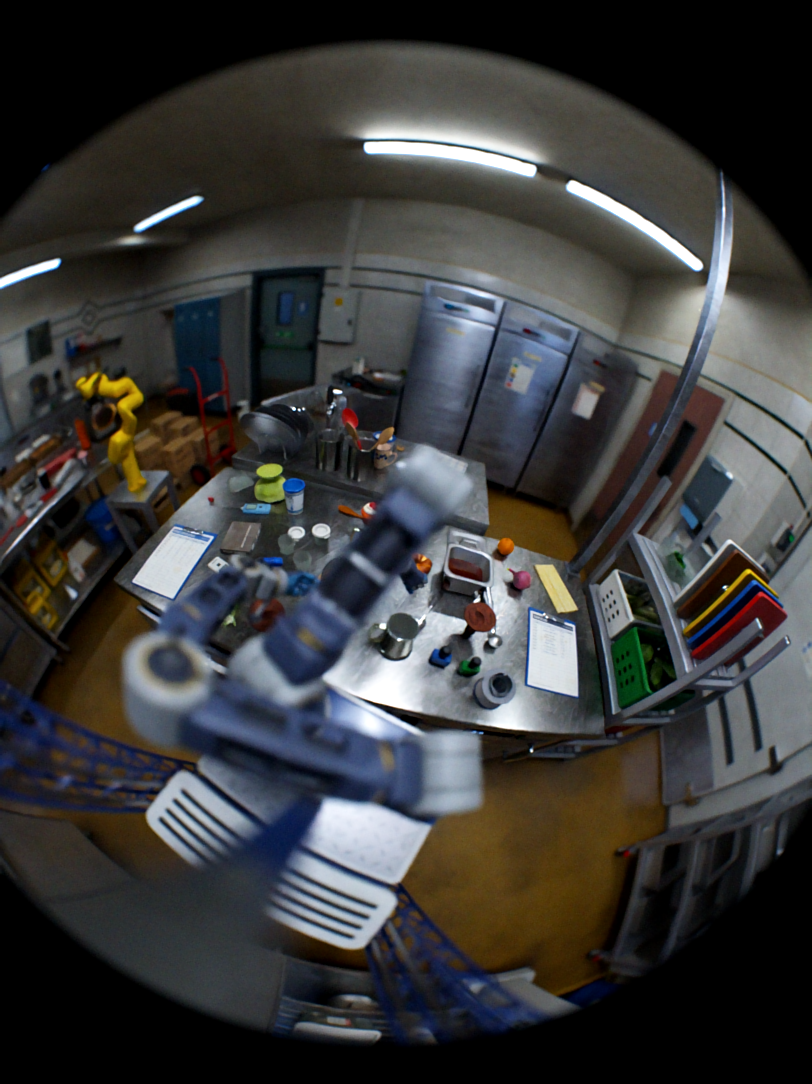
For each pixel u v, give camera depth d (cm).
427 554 110.9
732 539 83.9
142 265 222.6
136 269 217.7
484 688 69.4
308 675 33.5
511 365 220.6
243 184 109.4
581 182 52.0
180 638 26.3
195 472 239.3
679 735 108.3
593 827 88.3
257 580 53.0
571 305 211.8
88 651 118.2
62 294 120.5
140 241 138.8
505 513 292.8
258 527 103.4
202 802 30.2
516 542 261.7
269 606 74.9
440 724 78.9
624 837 76.2
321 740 27.0
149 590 77.6
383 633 76.9
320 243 223.3
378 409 285.0
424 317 210.9
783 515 51.4
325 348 324.5
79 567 125.8
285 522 111.1
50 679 92.1
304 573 69.3
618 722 67.1
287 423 121.2
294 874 6.5
